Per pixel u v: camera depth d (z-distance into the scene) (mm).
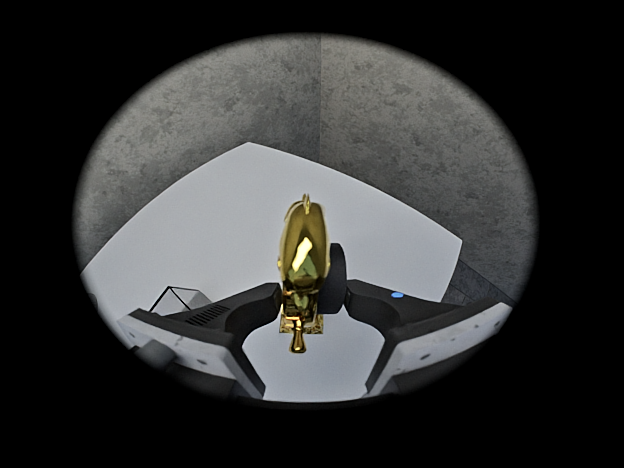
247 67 323
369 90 508
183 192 371
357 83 502
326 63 457
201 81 276
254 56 291
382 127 670
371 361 148
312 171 386
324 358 158
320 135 1001
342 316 200
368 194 337
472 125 339
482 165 431
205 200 344
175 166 464
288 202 328
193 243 277
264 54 301
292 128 780
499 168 370
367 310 65
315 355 162
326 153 1130
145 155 335
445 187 686
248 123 568
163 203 352
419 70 286
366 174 1058
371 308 64
